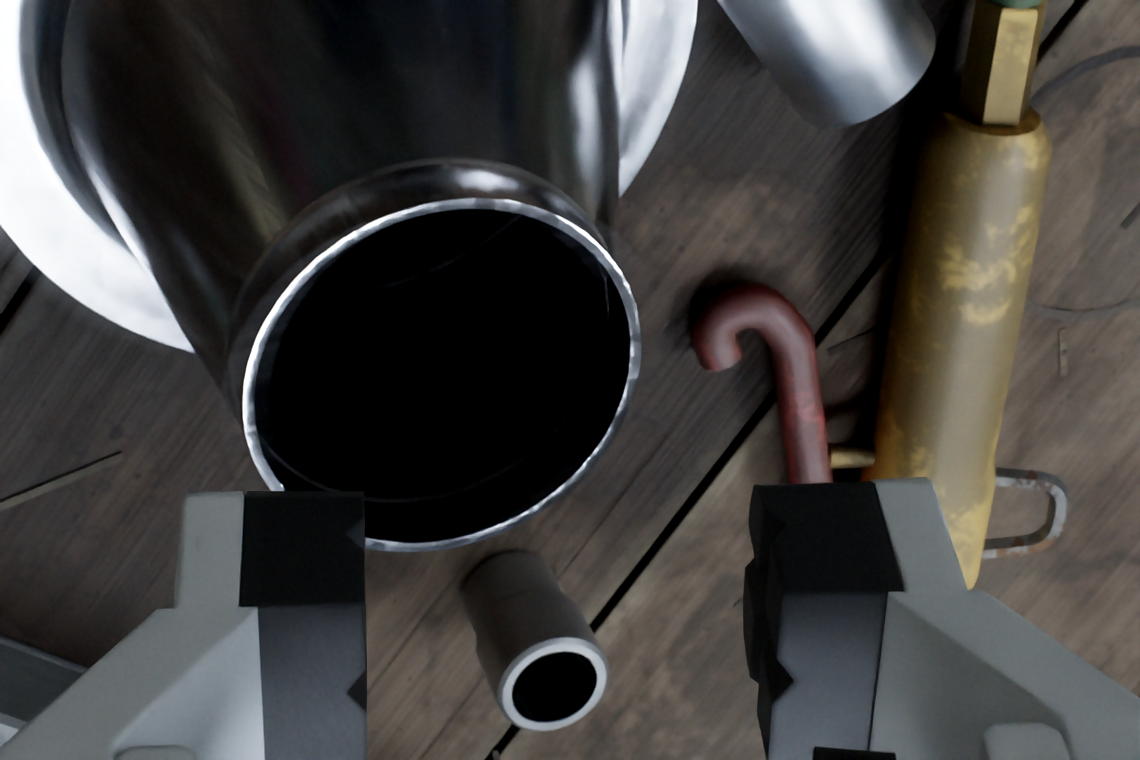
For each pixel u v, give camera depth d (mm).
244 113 469
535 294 536
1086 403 658
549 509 624
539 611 604
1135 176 625
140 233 493
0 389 561
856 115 553
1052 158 615
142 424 577
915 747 206
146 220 488
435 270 562
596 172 486
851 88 548
